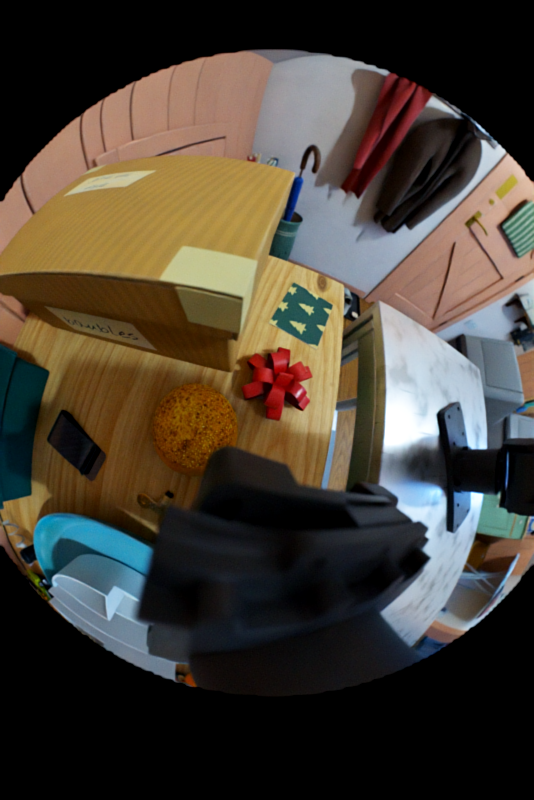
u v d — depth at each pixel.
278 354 0.147
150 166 0.076
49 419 0.100
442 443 0.167
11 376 0.061
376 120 0.226
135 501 0.109
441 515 0.138
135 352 0.145
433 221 0.594
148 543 0.084
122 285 0.051
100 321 0.093
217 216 0.064
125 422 0.127
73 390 0.117
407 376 0.177
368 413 0.182
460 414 0.178
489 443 0.713
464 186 0.285
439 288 0.990
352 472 0.176
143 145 0.130
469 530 0.142
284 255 0.993
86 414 0.117
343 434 0.985
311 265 1.217
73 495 0.089
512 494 0.062
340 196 0.689
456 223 0.515
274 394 0.135
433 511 0.138
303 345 0.189
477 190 0.278
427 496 0.141
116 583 0.054
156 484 0.119
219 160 0.093
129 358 0.142
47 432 0.096
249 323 0.182
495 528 0.553
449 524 0.134
